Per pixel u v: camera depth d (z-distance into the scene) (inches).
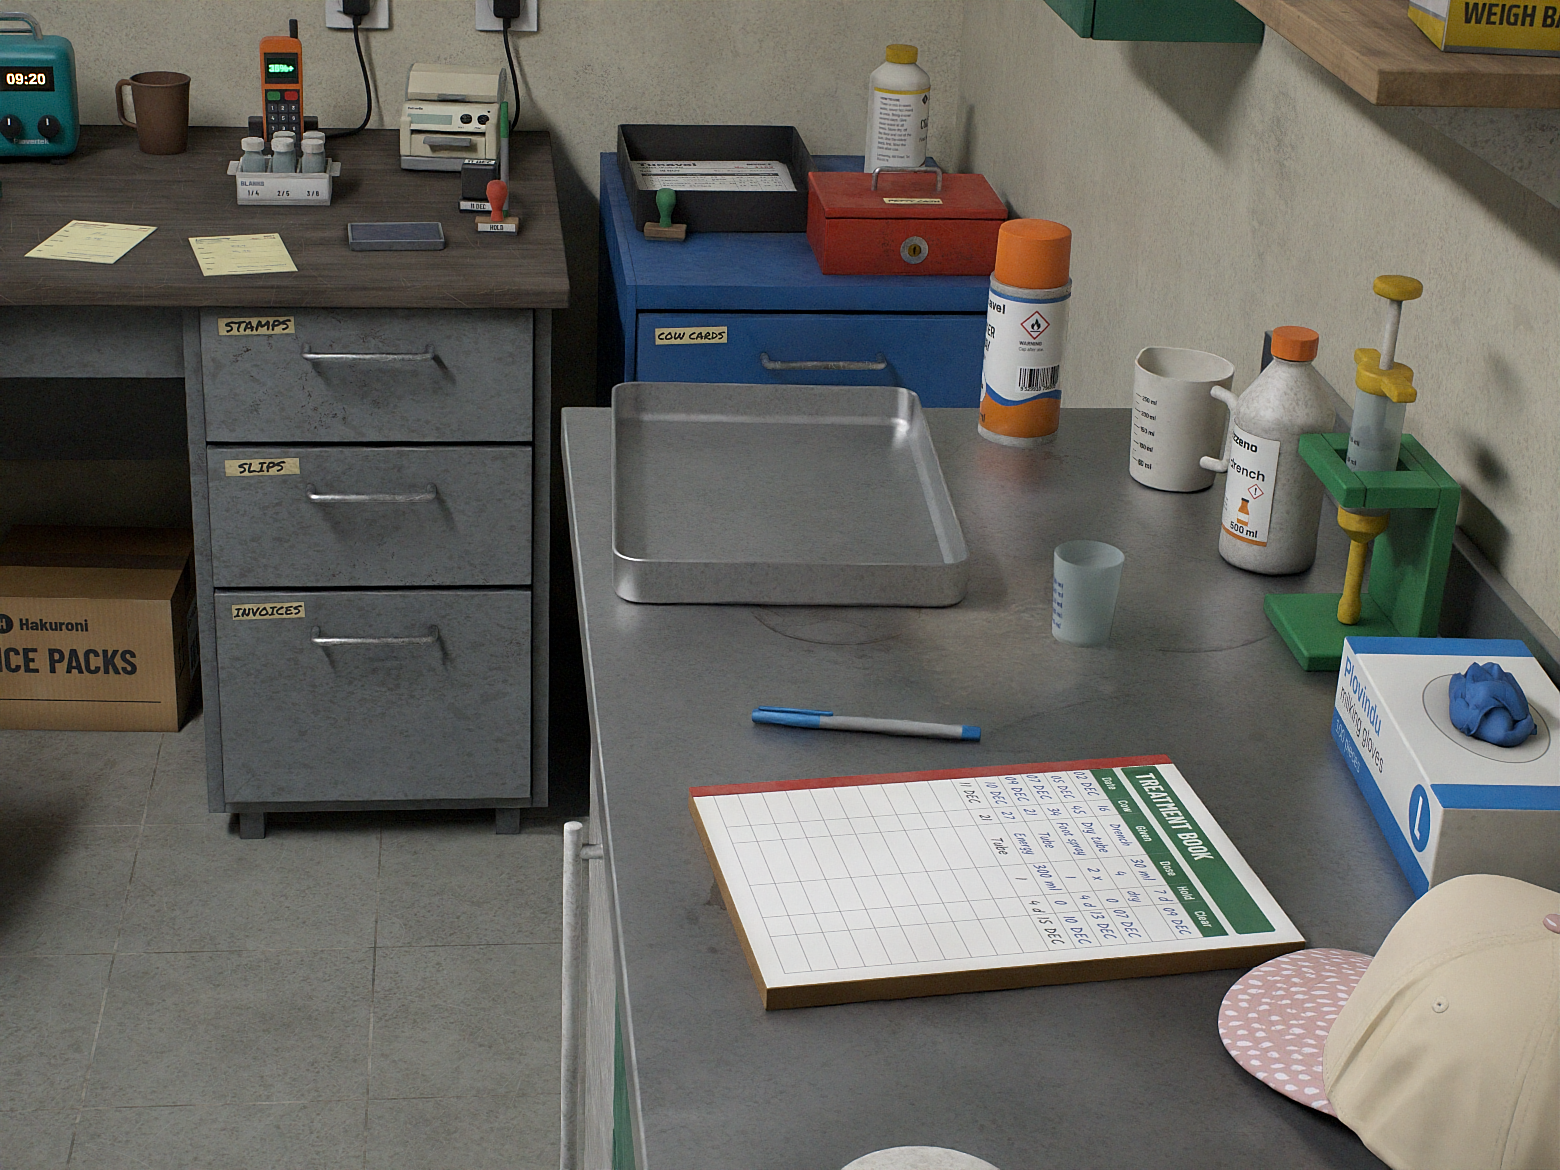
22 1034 110.64
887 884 55.75
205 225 120.10
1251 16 86.70
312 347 114.78
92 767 132.46
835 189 122.74
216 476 116.81
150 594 133.49
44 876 122.51
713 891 56.23
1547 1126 45.36
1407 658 62.28
